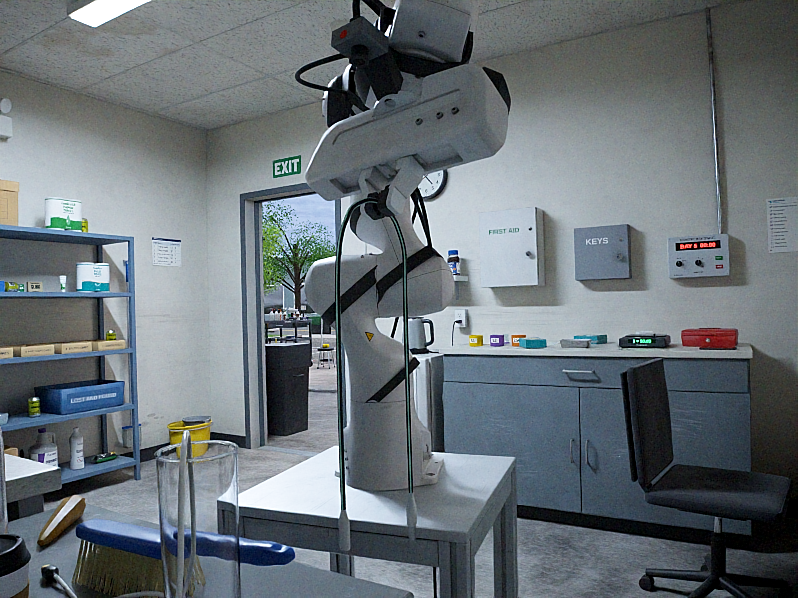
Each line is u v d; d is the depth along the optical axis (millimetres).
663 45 3166
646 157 3220
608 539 2727
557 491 2909
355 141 536
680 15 3112
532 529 2891
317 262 989
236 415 4828
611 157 3316
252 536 871
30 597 572
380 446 946
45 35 3128
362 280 952
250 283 4800
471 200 3758
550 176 3497
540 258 3441
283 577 619
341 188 557
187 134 4838
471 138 453
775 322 2906
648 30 3204
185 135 4820
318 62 735
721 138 3027
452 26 484
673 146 3148
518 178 3598
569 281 3443
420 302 959
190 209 4851
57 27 3047
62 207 3610
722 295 3031
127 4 2739
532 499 2974
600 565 2456
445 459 1116
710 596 2139
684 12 3086
